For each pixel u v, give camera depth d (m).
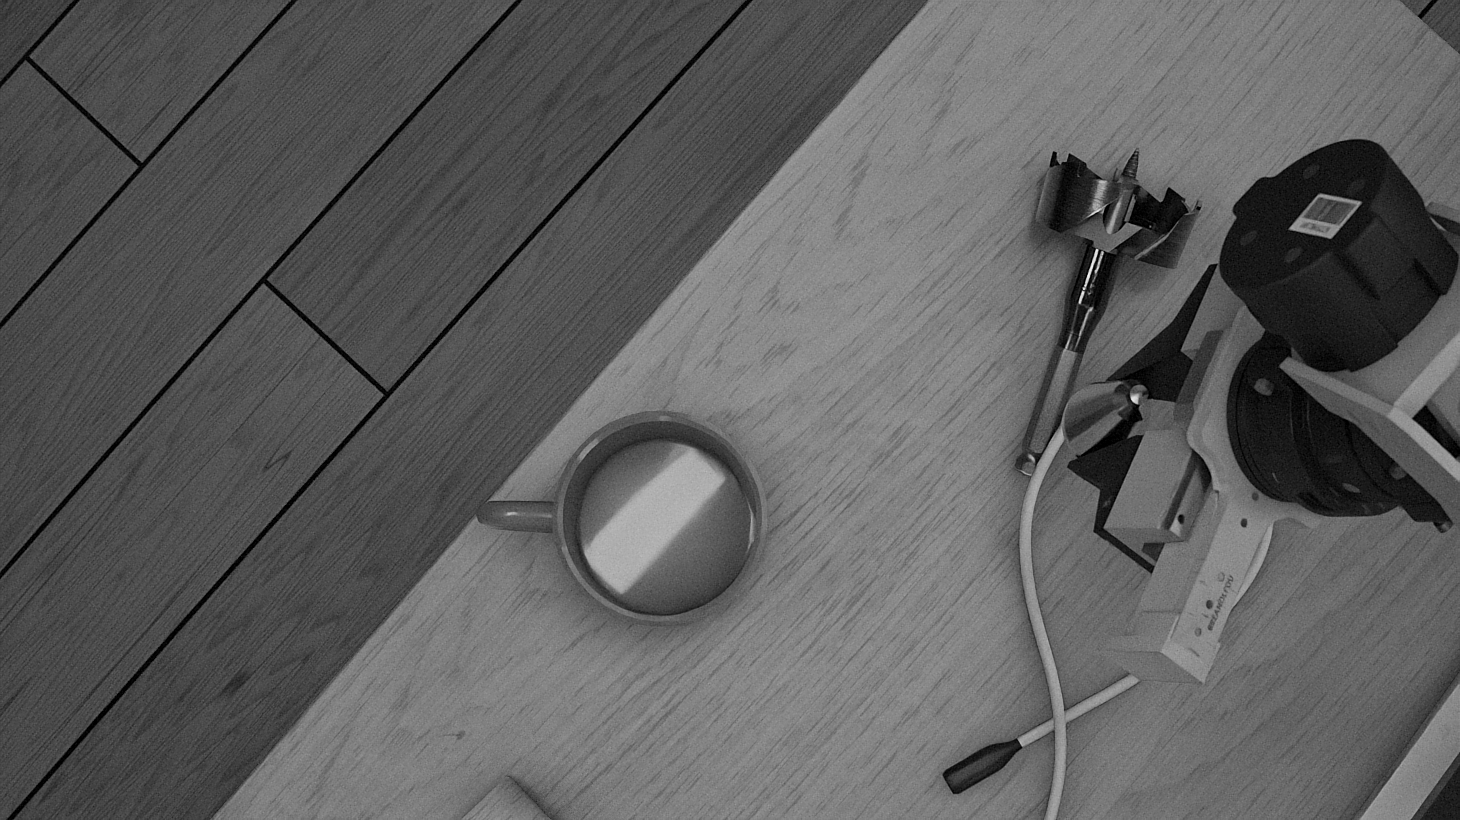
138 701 1.957
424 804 1.220
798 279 1.235
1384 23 1.244
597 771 1.222
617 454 1.226
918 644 1.226
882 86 1.241
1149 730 1.224
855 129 1.239
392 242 1.977
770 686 1.224
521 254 1.977
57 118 1.981
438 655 1.224
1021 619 1.227
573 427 1.231
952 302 1.235
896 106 1.240
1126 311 1.235
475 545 1.227
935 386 1.233
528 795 1.221
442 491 1.967
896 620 1.226
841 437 1.231
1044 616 1.227
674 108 1.984
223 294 1.974
